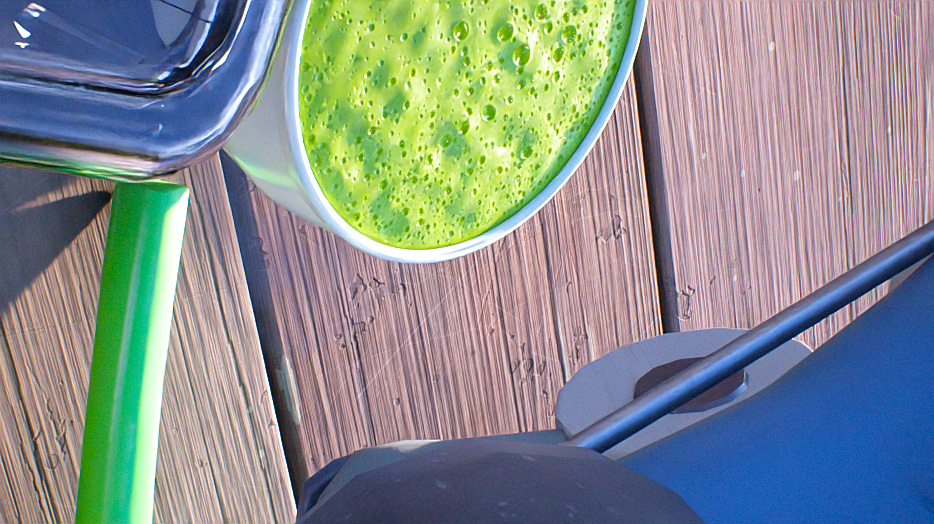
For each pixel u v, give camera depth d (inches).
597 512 6.28
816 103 30.97
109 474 23.86
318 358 26.67
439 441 9.69
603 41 23.76
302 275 26.12
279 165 21.93
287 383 26.50
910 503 6.60
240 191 25.21
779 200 31.11
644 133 29.16
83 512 24.04
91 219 23.99
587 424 9.55
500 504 6.28
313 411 26.88
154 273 23.70
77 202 23.81
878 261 7.26
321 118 21.68
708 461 6.66
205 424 25.87
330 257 26.30
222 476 26.27
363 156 22.17
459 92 22.65
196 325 25.34
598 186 28.77
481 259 27.86
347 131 21.93
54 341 24.17
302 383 26.63
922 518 6.56
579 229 28.79
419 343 27.64
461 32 22.47
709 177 30.03
